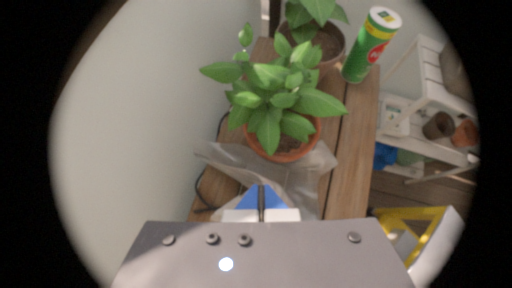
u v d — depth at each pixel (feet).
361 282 0.220
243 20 1.591
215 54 1.293
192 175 1.475
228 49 1.479
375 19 1.015
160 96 0.873
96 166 0.616
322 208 1.257
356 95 1.520
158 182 1.043
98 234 0.672
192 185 1.524
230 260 0.252
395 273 0.225
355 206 1.256
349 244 0.272
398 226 2.751
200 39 1.054
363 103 1.497
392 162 3.204
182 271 0.235
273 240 0.282
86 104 0.521
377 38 1.099
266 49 1.679
